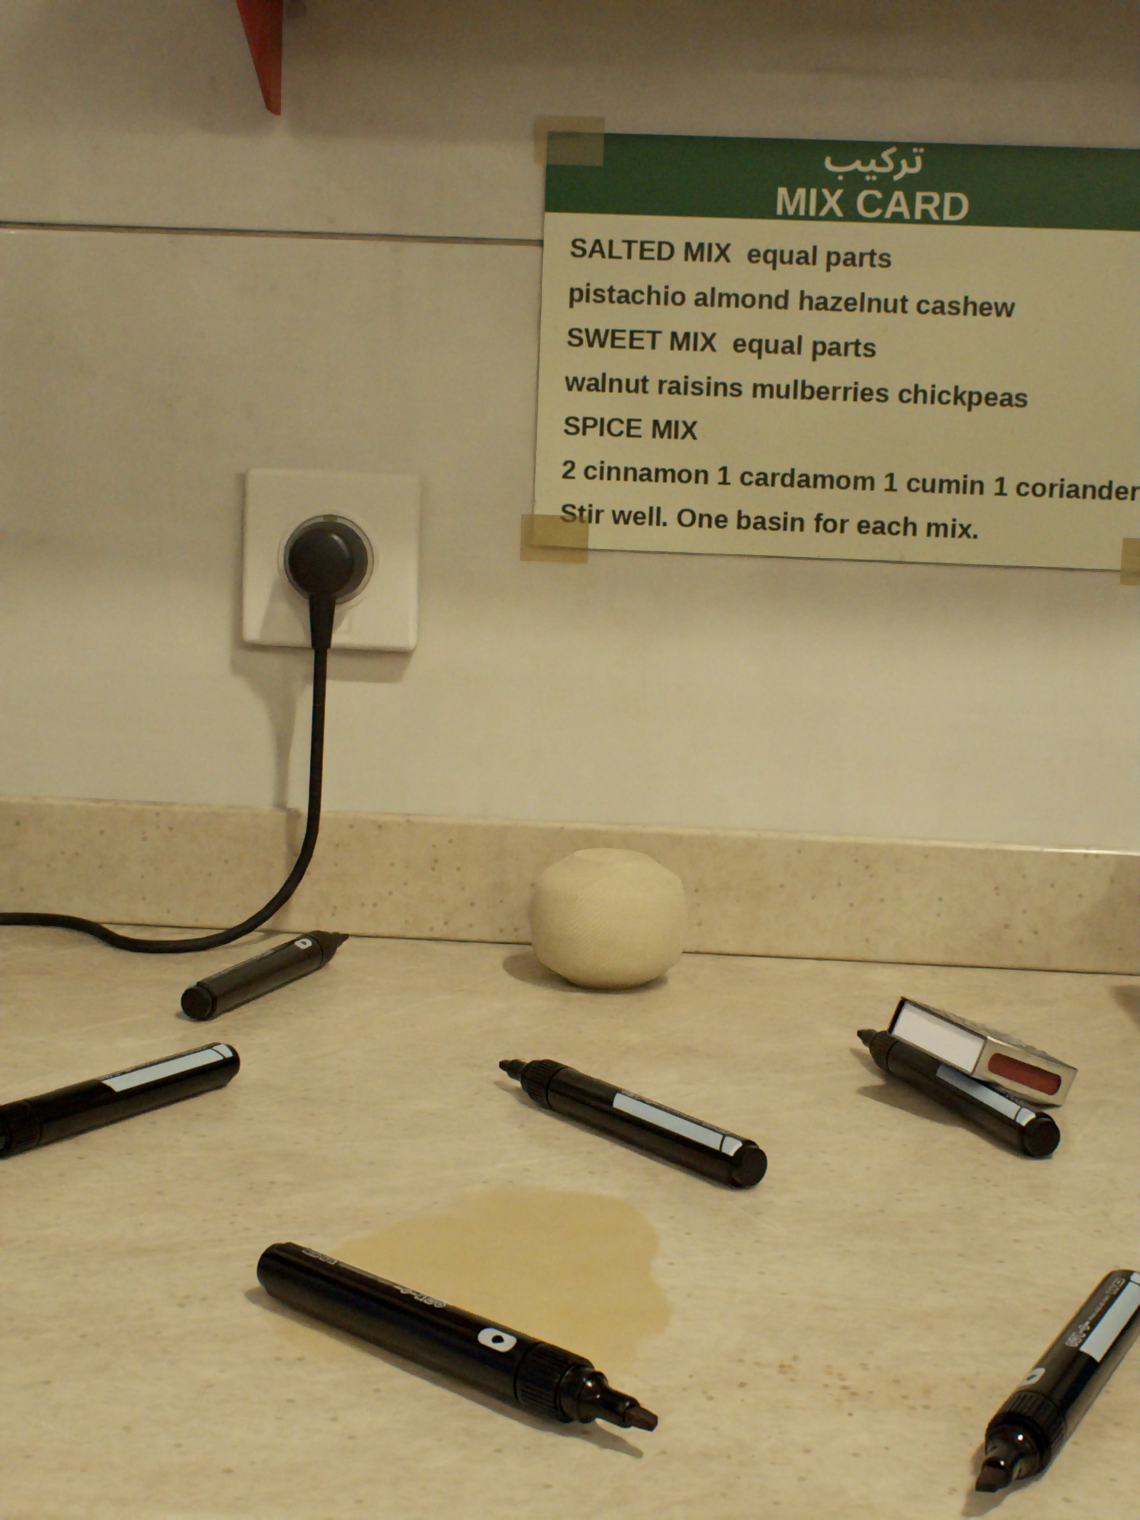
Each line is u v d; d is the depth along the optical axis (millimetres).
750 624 1021
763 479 1008
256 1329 577
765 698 1025
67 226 1017
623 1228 662
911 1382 560
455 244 1005
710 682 1025
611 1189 697
